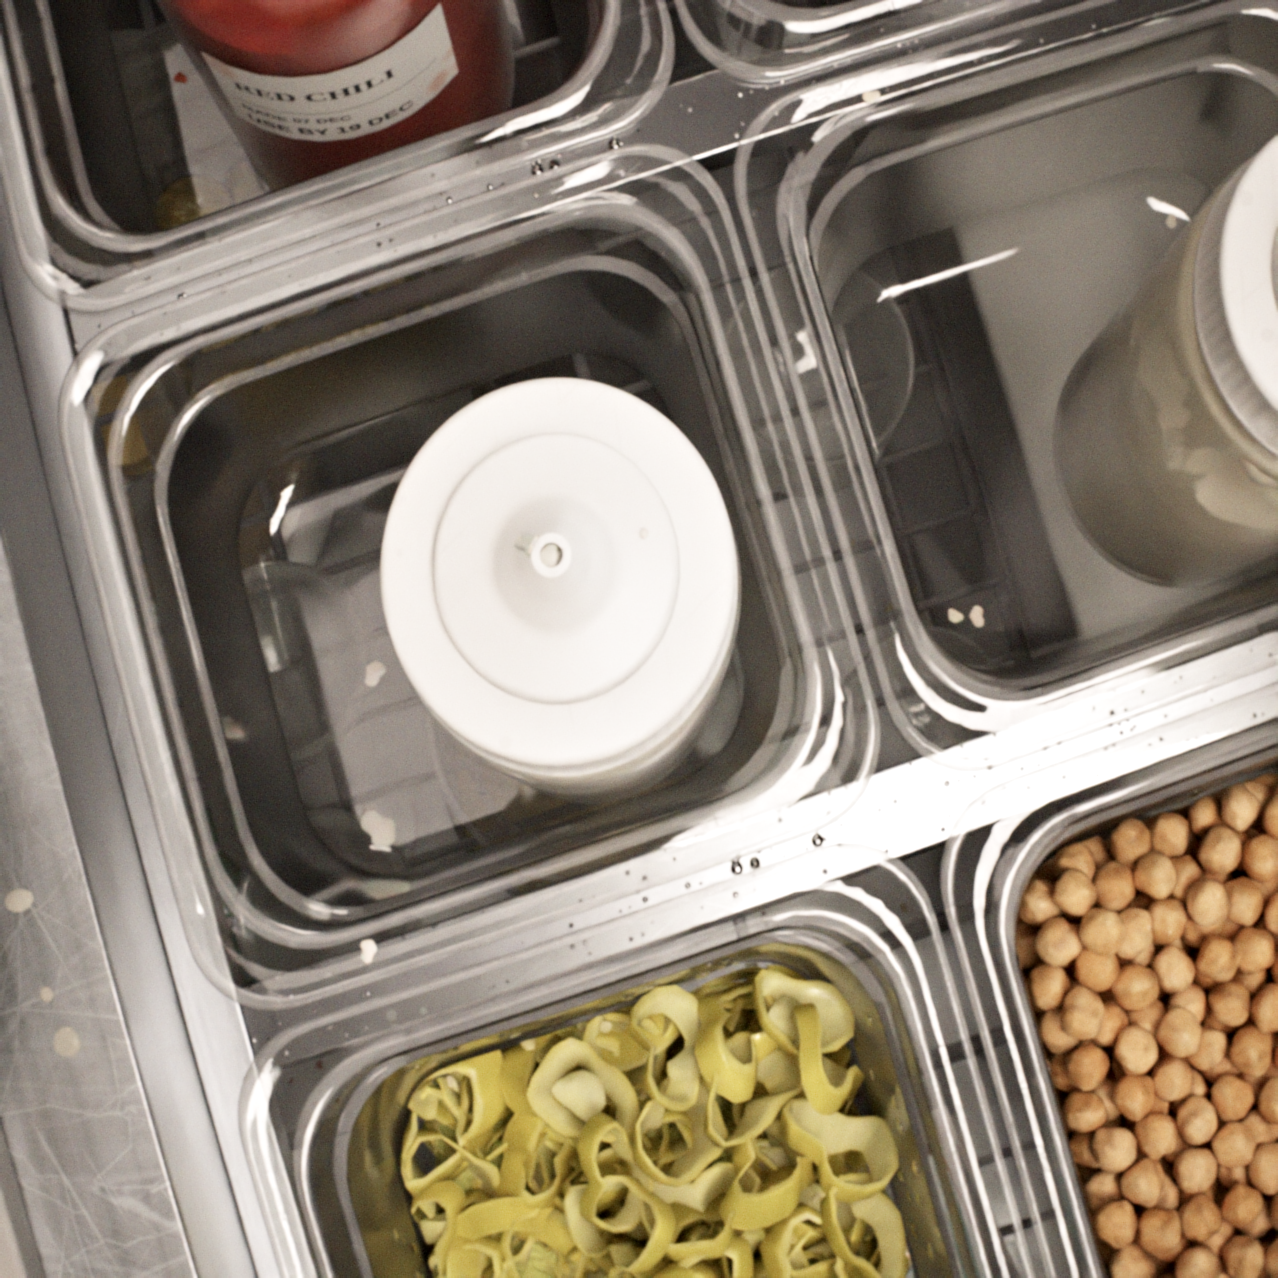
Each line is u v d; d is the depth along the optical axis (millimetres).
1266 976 547
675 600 415
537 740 415
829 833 510
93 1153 452
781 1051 573
